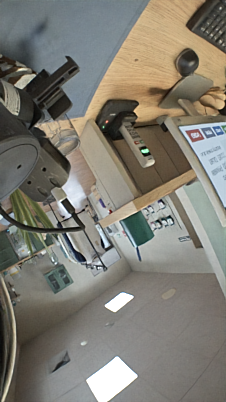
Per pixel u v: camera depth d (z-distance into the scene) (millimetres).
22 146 78
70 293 4512
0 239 3610
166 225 3311
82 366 2105
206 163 377
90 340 2762
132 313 3072
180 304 2569
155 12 173
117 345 2319
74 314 4272
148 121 619
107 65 267
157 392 1219
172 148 705
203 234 1532
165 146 687
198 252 2976
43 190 154
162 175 625
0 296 3608
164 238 3602
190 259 3213
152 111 549
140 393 1288
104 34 194
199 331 1787
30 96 146
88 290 4748
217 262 1507
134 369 1687
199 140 395
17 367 2532
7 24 115
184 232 3076
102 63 257
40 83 150
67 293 4478
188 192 1488
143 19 184
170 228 3308
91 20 161
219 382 993
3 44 138
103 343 2519
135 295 3747
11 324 73
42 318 3990
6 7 94
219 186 376
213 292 2351
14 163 85
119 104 392
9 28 121
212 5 154
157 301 3038
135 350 2036
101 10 149
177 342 1811
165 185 465
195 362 1374
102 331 2909
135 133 468
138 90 394
